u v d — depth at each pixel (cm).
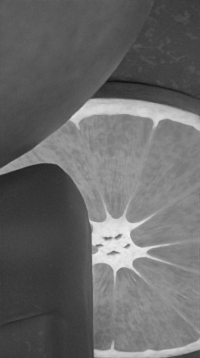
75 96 9.8
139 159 16.9
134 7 9.7
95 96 16.2
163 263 18.7
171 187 17.3
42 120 9.7
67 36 8.9
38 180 12.9
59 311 10.6
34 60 8.8
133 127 16.5
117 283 19.2
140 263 18.8
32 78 8.9
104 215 18.0
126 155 16.9
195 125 16.3
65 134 16.7
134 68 16.3
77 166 17.2
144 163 17.0
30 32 8.5
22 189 12.8
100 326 20.2
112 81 16.6
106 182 17.4
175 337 20.2
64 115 10.1
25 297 10.9
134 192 17.5
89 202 17.8
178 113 16.2
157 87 16.5
